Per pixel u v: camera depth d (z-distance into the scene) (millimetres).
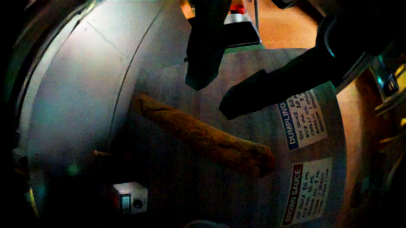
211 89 247
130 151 255
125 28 302
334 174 102
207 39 67
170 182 198
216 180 178
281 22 1364
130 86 335
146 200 189
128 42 326
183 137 184
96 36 200
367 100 518
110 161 225
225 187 168
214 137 169
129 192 161
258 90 69
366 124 466
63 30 847
